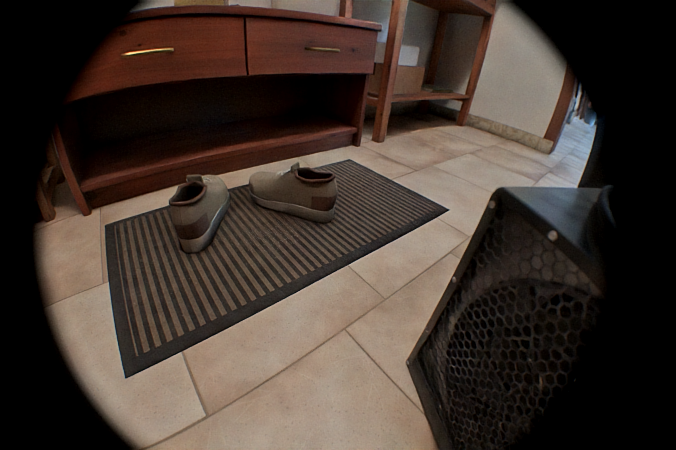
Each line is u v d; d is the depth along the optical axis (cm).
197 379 32.9
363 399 32.6
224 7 54.3
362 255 55.1
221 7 53.9
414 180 88.3
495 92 145.7
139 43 48.2
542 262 15.7
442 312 28.4
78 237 53.7
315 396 32.6
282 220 63.4
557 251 15.4
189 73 58.4
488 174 98.6
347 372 35.5
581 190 20.2
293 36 68.9
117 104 77.4
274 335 39.4
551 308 19.7
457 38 150.3
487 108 153.1
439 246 59.7
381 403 32.2
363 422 30.2
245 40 62.7
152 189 71.4
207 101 96.2
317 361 36.5
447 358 27.6
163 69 54.4
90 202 61.9
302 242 57.0
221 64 61.8
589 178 33.0
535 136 135.9
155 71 53.6
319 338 39.5
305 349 37.9
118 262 48.1
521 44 122.7
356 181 83.5
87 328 36.4
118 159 71.0
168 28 50.3
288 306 43.9
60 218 58.9
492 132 155.2
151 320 38.8
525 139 140.9
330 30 74.4
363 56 86.9
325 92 115.6
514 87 136.0
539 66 120.3
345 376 35.0
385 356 37.7
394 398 32.8
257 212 65.5
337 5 107.9
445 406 26.9
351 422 30.2
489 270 21.8
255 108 109.8
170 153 75.5
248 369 34.8
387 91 104.7
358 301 45.7
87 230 56.0
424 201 75.6
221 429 28.3
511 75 134.6
